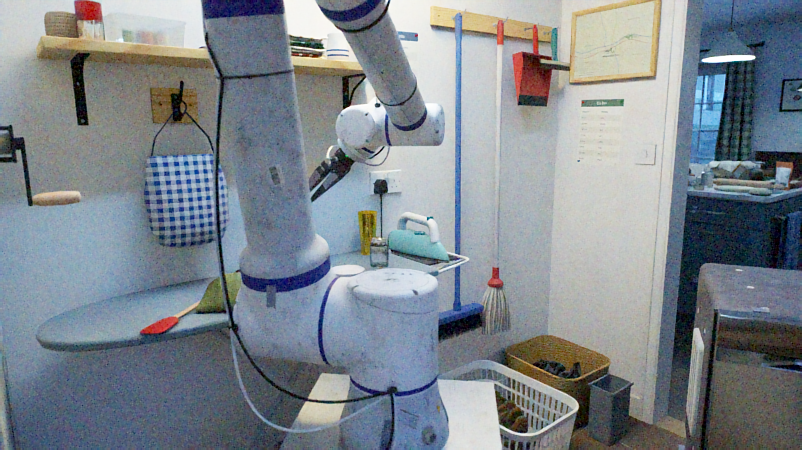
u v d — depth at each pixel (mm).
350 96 1726
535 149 2423
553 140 2499
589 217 2414
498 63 2112
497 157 2174
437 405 882
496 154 2175
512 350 2481
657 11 2047
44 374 1319
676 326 3376
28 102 1226
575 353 2485
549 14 2358
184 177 1347
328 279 892
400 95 1006
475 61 2110
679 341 3142
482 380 2336
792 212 3043
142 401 1476
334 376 1128
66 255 1314
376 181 1860
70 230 1313
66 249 1313
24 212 1249
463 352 2297
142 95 1374
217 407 1618
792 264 2988
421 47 1929
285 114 771
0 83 1190
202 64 1374
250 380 1676
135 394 1462
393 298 805
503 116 2257
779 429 1231
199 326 1168
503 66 2216
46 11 1225
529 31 2262
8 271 1245
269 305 847
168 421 1529
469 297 2274
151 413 1496
